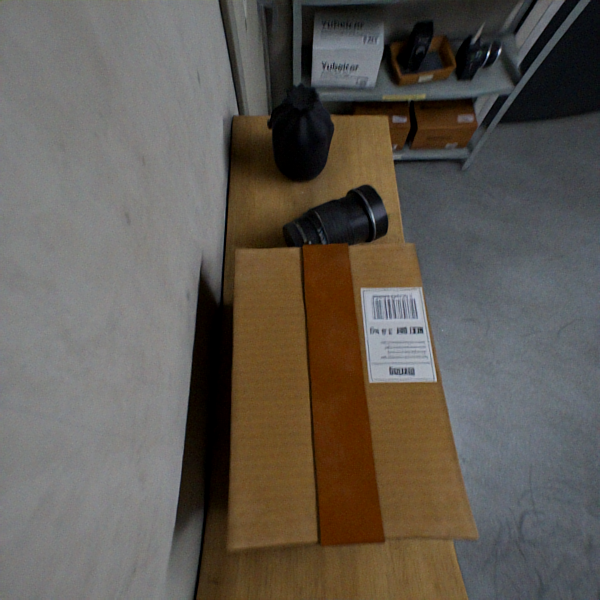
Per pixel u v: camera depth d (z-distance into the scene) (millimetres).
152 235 265
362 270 374
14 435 142
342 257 377
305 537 287
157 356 272
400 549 405
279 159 547
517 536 1549
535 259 2016
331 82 1728
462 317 1881
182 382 333
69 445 170
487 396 1737
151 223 264
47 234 155
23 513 152
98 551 204
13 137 144
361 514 292
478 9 1780
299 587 392
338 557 400
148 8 284
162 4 315
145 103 260
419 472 305
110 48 220
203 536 416
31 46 162
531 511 1581
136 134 243
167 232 297
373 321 351
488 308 1903
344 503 294
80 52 191
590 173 2226
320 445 309
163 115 295
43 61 166
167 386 293
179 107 338
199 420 392
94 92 197
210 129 466
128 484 228
